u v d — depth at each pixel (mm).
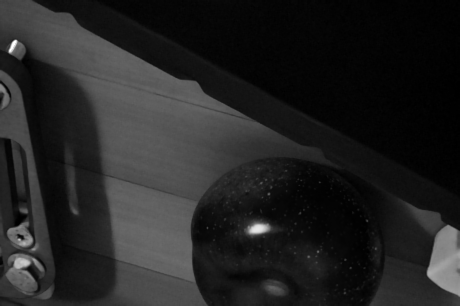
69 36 373
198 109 380
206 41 250
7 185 398
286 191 352
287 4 266
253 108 252
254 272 358
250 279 362
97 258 444
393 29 276
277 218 349
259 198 352
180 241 425
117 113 390
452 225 262
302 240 348
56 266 419
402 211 386
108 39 252
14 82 361
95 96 388
